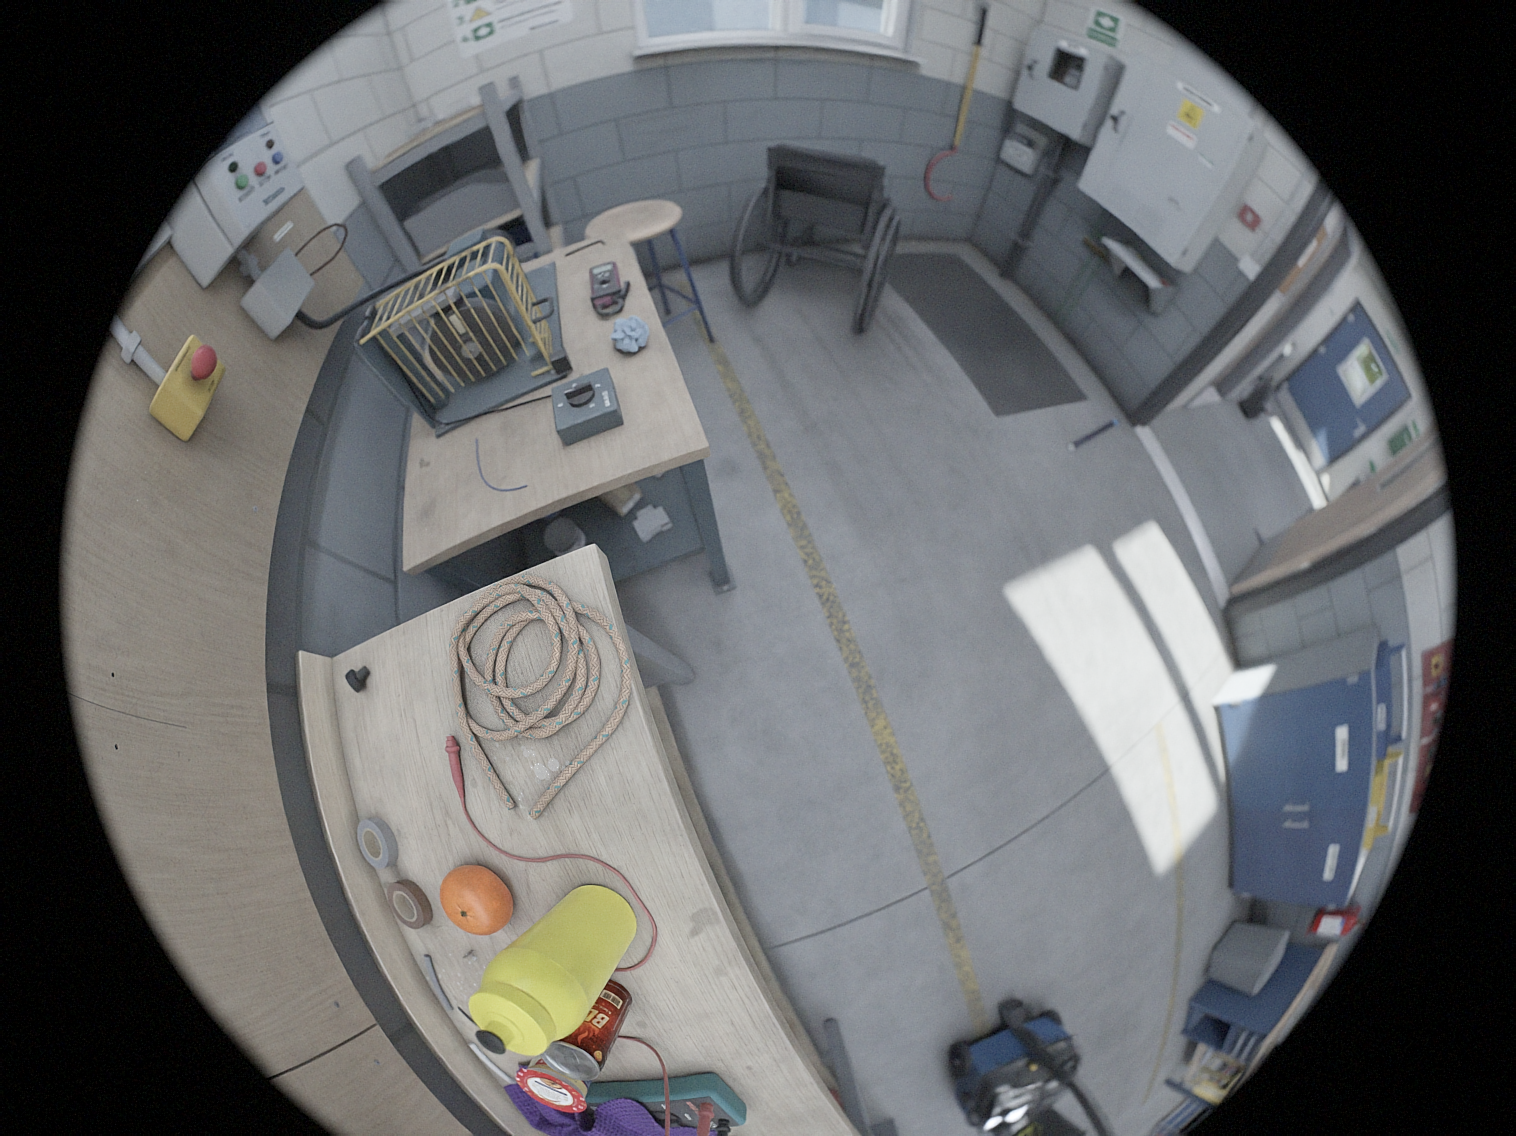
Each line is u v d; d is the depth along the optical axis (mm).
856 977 924
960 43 571
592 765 352
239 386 199
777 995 761
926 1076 737
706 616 1260
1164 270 899
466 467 596
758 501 1368
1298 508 1482
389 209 475
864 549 1320
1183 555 1327
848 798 1107
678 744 1153
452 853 316
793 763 1138
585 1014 163
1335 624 539
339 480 463
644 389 631
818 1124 206
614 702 369
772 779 1125
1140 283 1069
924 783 1113
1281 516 1438
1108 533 1349
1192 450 1520
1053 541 1334
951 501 1373
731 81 843
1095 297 1370
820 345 1582
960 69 740
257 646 233
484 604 382
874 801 1102
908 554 1316
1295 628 787
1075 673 1195
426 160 626
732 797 1110
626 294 699
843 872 1040
